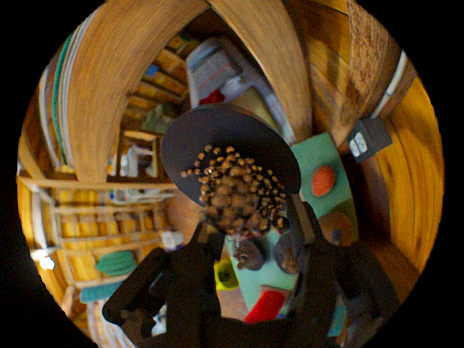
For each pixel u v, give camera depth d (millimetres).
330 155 288
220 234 76
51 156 500
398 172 129
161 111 1878
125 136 1925
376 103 77
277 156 93
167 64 1467
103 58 63
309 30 172
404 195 107
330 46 160
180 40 1123
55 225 462
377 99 68
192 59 1171
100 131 183
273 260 358
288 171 101
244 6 64
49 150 420
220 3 57
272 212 80
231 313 1369
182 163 98
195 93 1196
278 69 189
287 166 98
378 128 99
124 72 109
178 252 54
